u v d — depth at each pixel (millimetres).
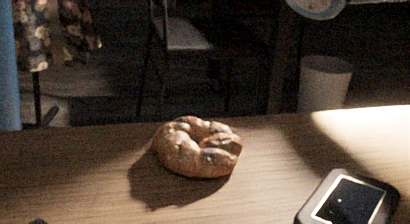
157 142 481
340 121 595
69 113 2249
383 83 2901
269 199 438
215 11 2374
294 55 3249
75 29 1717
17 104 966
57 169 456
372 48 3536
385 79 2966
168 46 1750
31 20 1641
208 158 451
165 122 559
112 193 429
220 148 468
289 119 590
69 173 452
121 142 511
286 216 417
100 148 497
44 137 508
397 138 564
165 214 408
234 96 2562
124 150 497
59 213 398
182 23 2030
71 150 489
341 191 430
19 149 483
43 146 492
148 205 417
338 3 779
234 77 2807
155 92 2535
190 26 1998
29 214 393
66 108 2293
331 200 416
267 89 1837
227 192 443
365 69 3104
